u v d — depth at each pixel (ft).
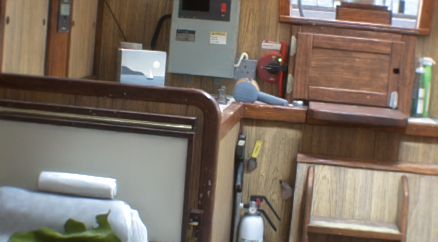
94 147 6.196
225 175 7.407
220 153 6.770
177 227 6.187
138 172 6.174
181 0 9.274
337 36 8.593
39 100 6.389
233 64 9.376
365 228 7.581
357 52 8.603
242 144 8.232
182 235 6.159
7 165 6.311
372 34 8.596
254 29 9.540
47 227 5.781
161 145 6.124
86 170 6.227
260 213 8.380
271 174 8.529
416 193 8.025
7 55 6.774
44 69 7.899
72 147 6.219
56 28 7.994
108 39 9.784
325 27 8.655
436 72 9.319
